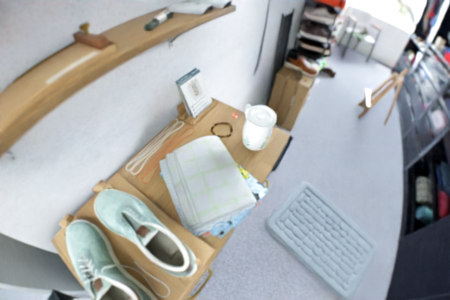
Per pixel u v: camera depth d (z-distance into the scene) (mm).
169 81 586
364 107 1836
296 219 1201
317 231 1145
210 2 403
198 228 445
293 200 1285
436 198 914
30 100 179
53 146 343
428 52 1458
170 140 623
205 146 570
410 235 924
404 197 1245
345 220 1179
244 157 590
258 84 1399
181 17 355
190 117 651
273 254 1078
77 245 335
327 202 1270
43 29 224
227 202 466
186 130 649
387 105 2073
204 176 510
